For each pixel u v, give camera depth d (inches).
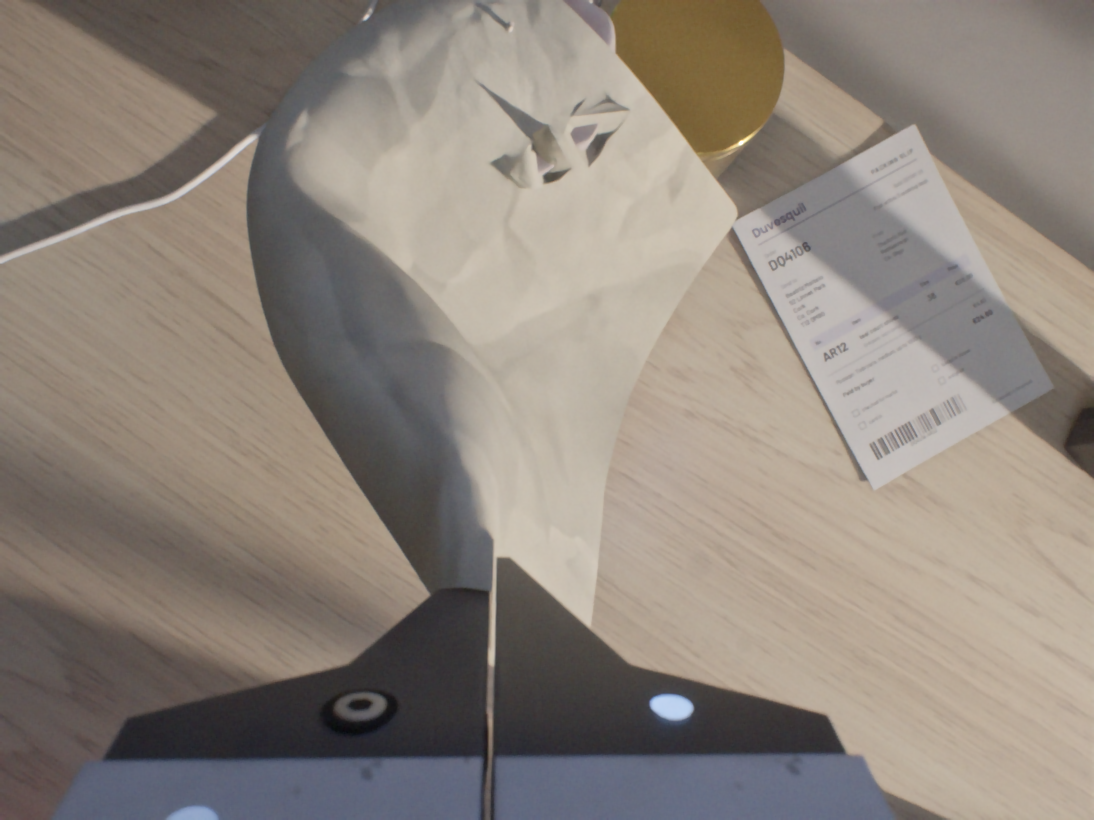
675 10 12.94
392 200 8.75
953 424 15.53
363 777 2.96
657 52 12.91
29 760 14.34
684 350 15.22
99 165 14.49
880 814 2.94
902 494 15.50
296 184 7.72
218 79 14.65
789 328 15.32
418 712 3.41
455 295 9.21
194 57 14.62
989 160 15.87
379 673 3.75
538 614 4.52
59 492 14.41
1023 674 15.64
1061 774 15.68
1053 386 15.61
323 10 14.79
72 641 14.40
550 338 10.22
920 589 15.51
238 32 14.68
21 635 14.34
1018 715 15.63
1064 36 12.24
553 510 8.62
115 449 14.48
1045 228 16.73
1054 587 15.70
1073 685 15.71
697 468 15.22
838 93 15.46
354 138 8.34
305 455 14.71
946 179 15.60
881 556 15.46
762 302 15.33
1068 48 12.39
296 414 14.71
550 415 9.90
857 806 2.96
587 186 9.49
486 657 3.95
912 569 15.50
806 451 15.37
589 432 10.48
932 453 15.50
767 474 15.31
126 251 14.51
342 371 6.26
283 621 14.67
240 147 14.56
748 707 3.56
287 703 3.44
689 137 12.94
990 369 15.57
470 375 6.76
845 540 15.41
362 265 7.16
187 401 14.57
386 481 6.07
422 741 3.26
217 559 14.59
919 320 15.51
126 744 3.16
